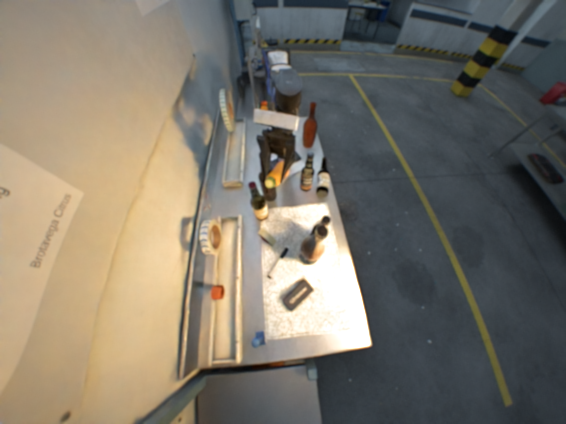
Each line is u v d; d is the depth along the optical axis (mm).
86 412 185
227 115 743
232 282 582
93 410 194
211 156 766
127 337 291
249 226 695
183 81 563
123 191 312
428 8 3079
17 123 147
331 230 691
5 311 127
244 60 1566
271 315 544
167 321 414
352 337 522
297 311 552
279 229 688
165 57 454
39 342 149
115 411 226
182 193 556
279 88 312
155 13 393
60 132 197
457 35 3528
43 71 168
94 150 253
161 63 437
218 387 464
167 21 452
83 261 223
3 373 120
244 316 544
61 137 199
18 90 146
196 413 449
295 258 635
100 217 260
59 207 196
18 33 144
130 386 270
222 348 489
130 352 290
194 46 681
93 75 242
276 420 430
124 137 318
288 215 717
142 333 329
